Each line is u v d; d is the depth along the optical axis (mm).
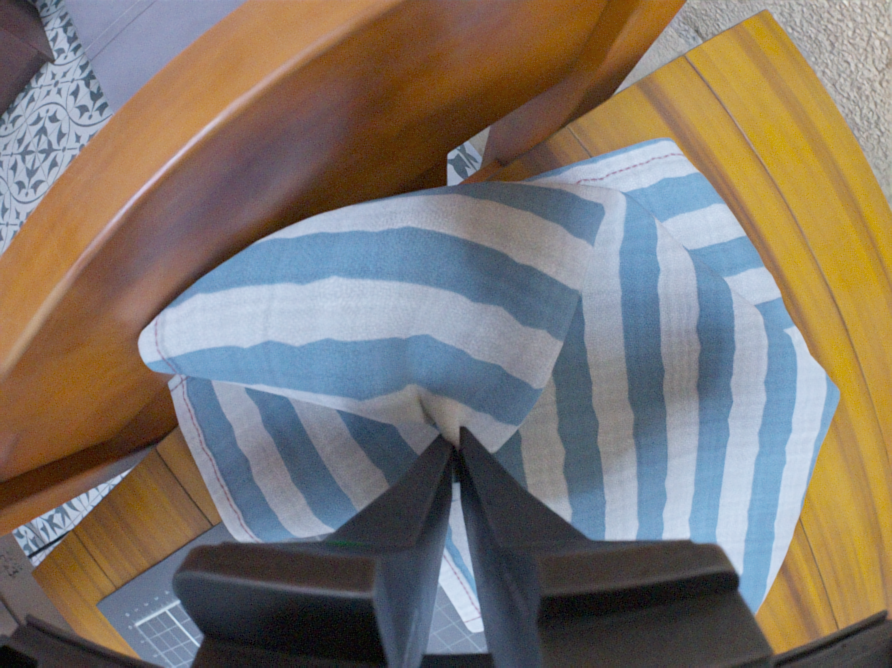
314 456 136
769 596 161
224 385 147
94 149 57
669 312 141
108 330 84
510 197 112
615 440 143
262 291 95
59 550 150
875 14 109
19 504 93
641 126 148
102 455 142
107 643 153
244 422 144
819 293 153
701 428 146
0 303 58
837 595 163
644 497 145
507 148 264
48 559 150
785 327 145
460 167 900
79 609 152
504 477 90
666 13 108
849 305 154
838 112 150
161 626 150
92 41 766
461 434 114
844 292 154
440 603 152
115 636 153
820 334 154
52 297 59
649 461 144
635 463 143
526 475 138
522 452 139
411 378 111
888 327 156
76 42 842
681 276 137
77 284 62
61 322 65
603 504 141
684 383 144
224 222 87
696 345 141
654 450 145
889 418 158
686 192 139
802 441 137
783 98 149
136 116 58
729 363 139
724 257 143
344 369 96
